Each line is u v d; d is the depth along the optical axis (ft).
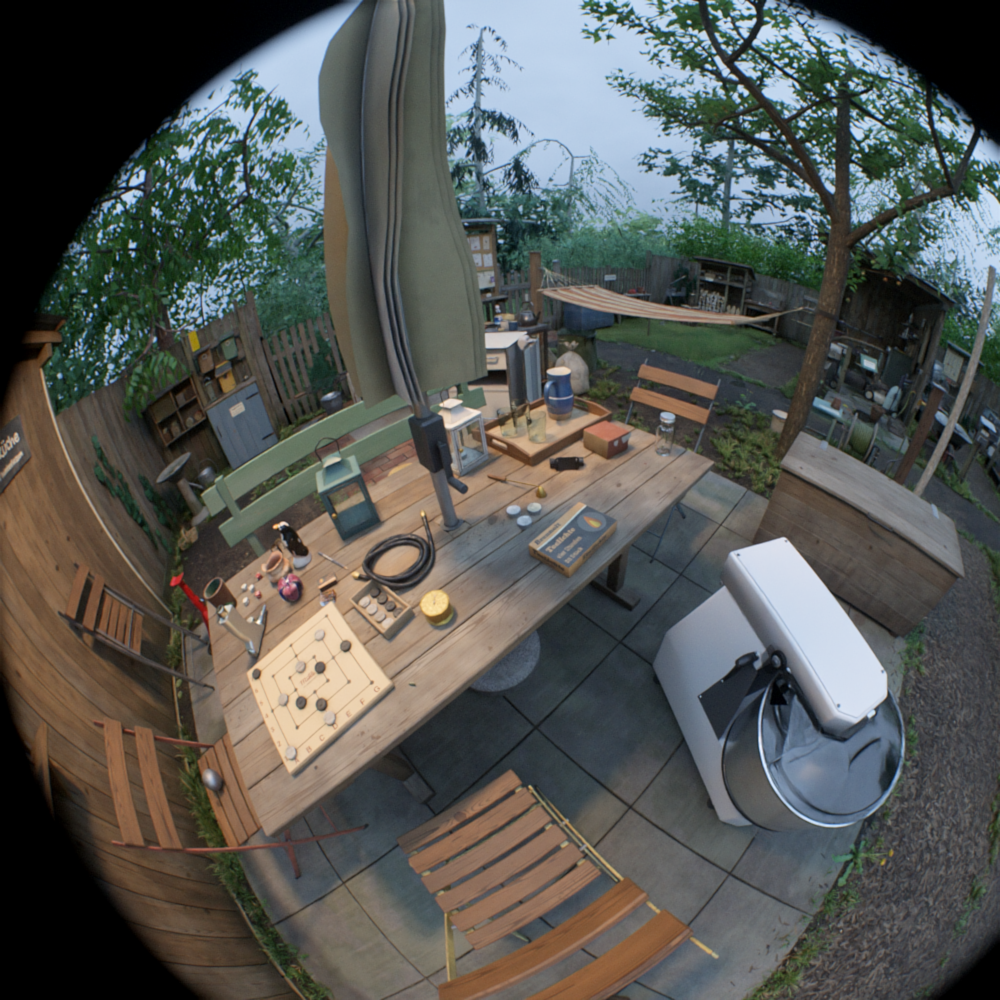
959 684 3.580
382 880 2.483
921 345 10.804
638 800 3.388
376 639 2.243
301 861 2.368
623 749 3.852
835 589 5.189
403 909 2.259
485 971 0.901
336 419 4.260
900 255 2.791
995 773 2.031
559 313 18.473
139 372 3.686
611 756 3.795
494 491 3.422
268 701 1.746
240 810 1.711
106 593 2.360
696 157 23.133
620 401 10.928
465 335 1.957
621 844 3.017
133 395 3.853
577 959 1.980
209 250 5.657
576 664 4.706
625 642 4.936
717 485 7.633
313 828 2.757
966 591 5.056
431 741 3.865
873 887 1.847
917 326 12.049
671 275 23.952
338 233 1.300
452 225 1.475
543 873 1.852
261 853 2.229
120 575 2.991
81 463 1.915
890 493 4.459
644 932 0.928
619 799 3.421
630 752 3.821
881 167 2.341
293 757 1.500
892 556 4.112
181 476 6.058
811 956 1.389
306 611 2.374
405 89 0.626
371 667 2.032
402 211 1.273
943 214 1.604
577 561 2.643
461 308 1.824
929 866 1.624
